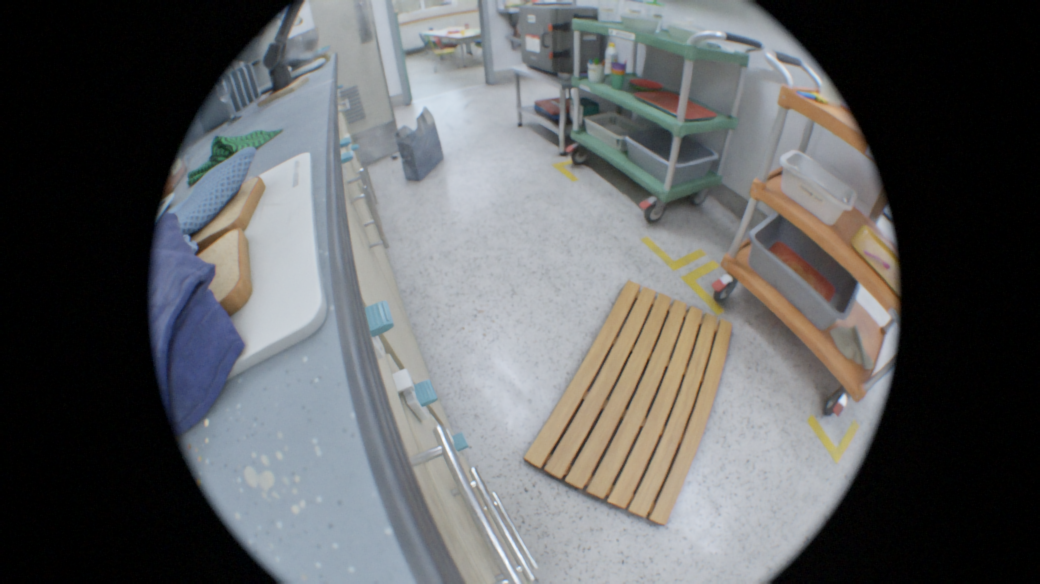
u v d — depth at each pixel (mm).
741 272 1149
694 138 1699
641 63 1745
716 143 1573
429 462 365
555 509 873
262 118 612
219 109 745
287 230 236
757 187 925
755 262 1125
